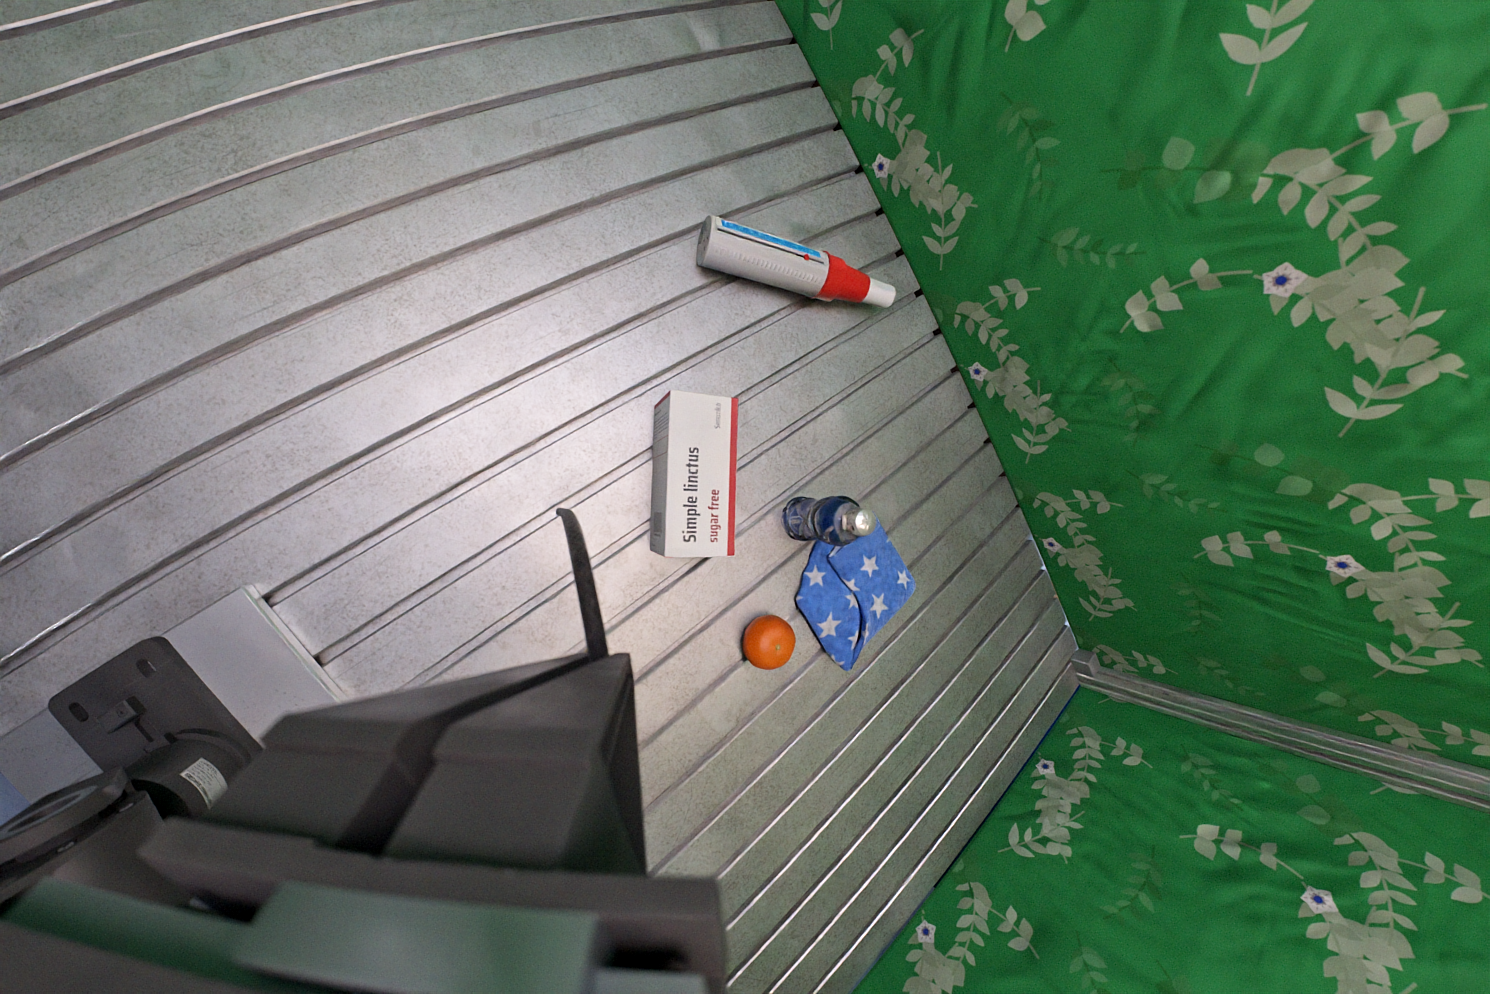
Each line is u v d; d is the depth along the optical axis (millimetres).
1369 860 341
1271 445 353
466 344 341
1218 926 368
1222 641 478
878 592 482
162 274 261
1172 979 355
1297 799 411
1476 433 250
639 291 399
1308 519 357
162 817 203
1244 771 460
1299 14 219
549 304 367
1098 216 365
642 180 401
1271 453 356
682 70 420
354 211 310
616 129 393
